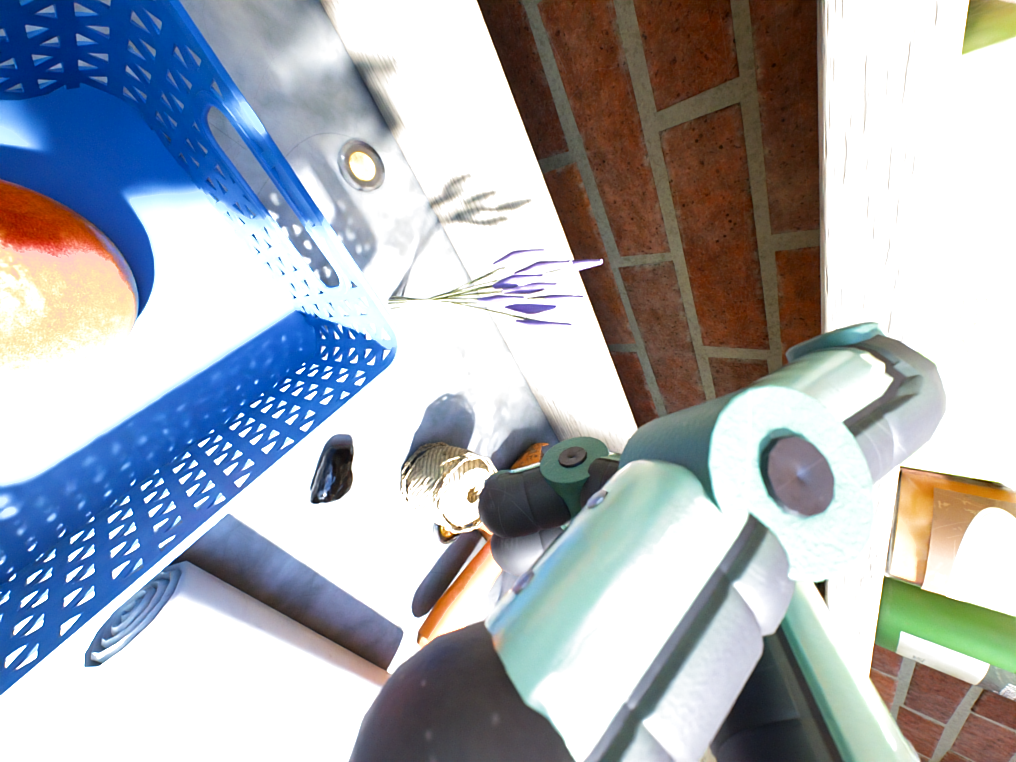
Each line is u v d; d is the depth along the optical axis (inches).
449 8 9.50
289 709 10.23
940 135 3.27
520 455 19.38
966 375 6.27
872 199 3.76
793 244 11.63
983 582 8.59
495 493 2.65
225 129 10.14
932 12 2.88
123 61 7.60
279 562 11.91
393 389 14.16
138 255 9.02
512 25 11.88
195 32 6.22
